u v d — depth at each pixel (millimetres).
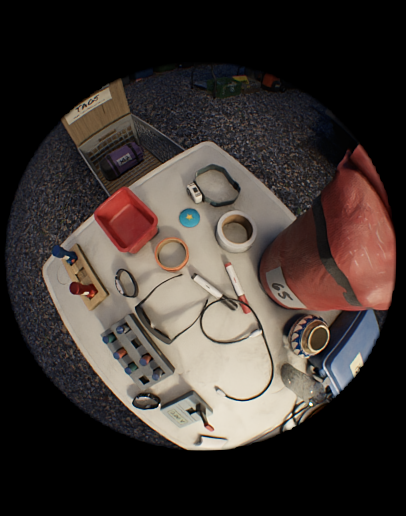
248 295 457
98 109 709
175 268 446
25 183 1470
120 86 646
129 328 400
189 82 1894
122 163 950
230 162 555
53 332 1081
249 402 383
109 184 1026
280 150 1508
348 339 308
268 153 1485
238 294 443
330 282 215
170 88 1831
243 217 460
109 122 861
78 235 492
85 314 436
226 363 414
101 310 441
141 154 1006
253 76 1843
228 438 344
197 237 492
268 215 510
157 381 368
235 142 1506
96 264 471
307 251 237
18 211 1351
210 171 544
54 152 1561
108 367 402
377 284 143
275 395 385
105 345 418
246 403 382
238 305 451
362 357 285
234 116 1626
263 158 1454
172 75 2020
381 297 143
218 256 480
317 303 270
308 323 357
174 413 348
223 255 481
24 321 1073
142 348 389
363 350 291
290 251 294
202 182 534
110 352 414
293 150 1514
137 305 405
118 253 479
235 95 1767
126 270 444
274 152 1496
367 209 141
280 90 1865
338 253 174
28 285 1162
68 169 1458
